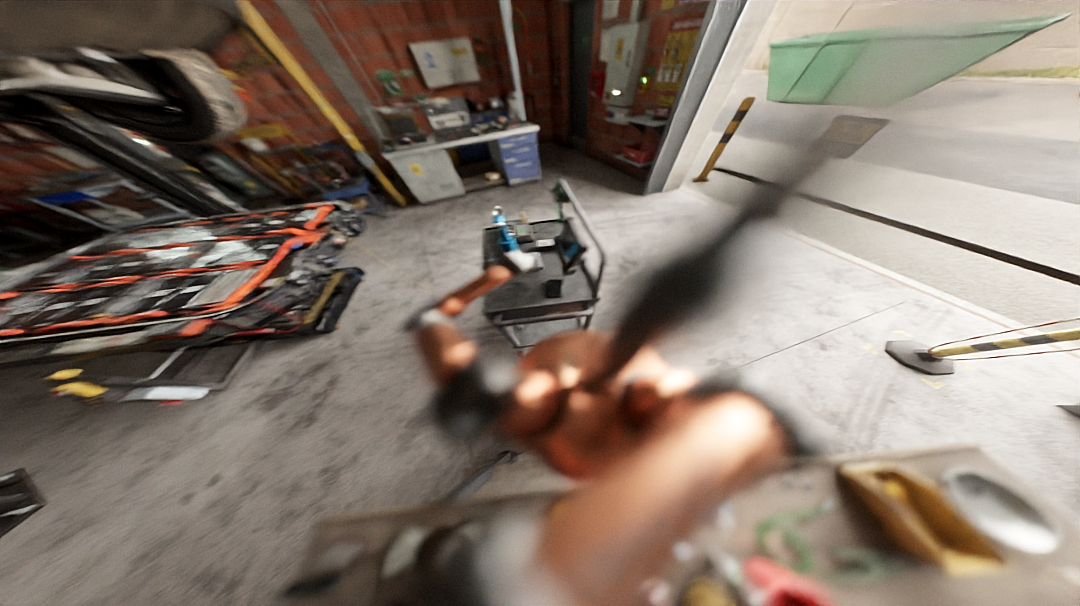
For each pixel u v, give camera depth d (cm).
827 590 41.3
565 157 431.0
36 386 183.2
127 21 78.5
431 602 12.8
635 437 37.3
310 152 355.7
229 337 173.7
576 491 18.1
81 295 123.8
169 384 133.5
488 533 15.3
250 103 319.6
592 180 350.8
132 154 193.4
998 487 46.2
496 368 32.4
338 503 116.3
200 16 90.9
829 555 43.9
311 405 152.1
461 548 14.6
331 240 145.9
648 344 9.7
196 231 166.4
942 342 142.5
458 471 120.7
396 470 123.5
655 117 251.0
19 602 103.0
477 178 360.6
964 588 40.1
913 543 41.6
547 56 377.3
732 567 40.6
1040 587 39.5
